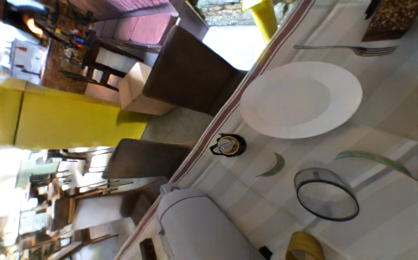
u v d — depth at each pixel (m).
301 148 0.339
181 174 0.561
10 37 5.081
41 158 3.351
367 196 0.269
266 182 0.377
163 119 1.918
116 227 2.347
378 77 0.278
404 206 0.243
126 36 1.843
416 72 0.251
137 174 0.922
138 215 1.233
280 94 0.374
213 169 0.480
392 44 0.272
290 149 0.353
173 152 0.938
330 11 0.336
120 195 1.139
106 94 3.382
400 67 0.263
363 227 0.267
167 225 0.325
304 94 0.342
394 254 0.243
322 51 0.337
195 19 1.435
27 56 5.592
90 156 2.367
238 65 1.321
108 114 1.684
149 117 2.099
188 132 1.609
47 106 1.287
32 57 5.688
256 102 0.410
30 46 5.464
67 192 2.634
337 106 0.300
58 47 3.655
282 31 0.392
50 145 1.471
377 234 0.256
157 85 0.655
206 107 0.860
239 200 0.414
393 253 0.244
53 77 3.947
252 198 0.393
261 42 1.213
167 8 1.340
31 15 4.199
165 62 0.625
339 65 0.315
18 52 5.396
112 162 0.793
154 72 0.628
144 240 0.622
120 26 2.014
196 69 0.703
